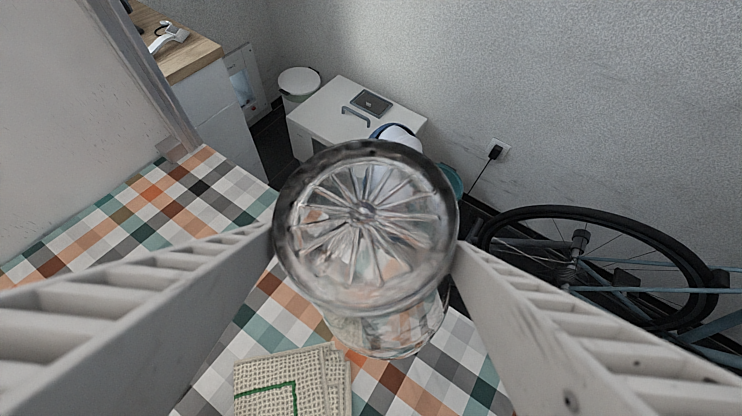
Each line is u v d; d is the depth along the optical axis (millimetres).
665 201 1023
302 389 411
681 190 970
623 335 54
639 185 1035
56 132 457
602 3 764
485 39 984
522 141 1171
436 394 439
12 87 393
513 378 59
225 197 587
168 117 553
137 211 557
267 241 92
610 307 1355
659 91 824
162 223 549
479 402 438
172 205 569
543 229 1440
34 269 489
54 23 398
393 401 431
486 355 472
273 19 1474
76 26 417
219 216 565
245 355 447
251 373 419
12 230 479
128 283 54
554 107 1012
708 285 751
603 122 959
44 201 497
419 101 1320
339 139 1223
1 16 357
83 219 541
